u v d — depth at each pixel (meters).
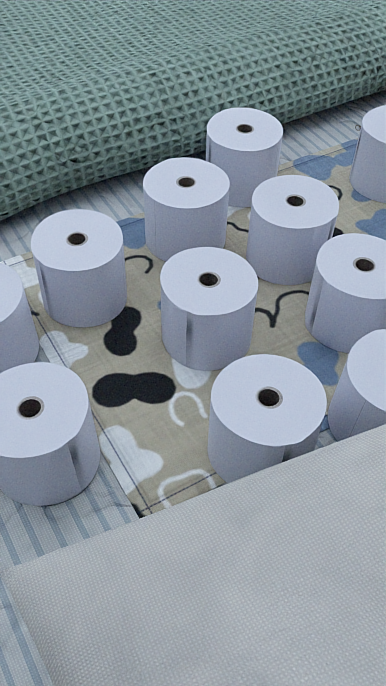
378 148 0.563
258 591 0.255
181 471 0.419
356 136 0.667
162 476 0.416
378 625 0.234
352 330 0.464
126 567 0.278
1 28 0.760
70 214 0.489
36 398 0.381
